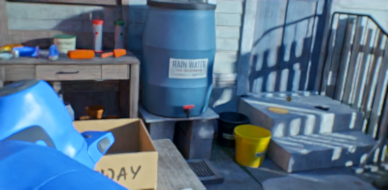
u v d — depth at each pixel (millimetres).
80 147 555
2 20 2607
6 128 462
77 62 2414
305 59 3786
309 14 3649
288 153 2828
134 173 958
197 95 2692
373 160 3142
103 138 609
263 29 3519
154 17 2578
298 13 3602
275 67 3688
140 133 1185
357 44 3653
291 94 3733
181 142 3075
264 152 2906
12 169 284
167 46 2542
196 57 2590
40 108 497
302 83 3842
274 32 3570
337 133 3277
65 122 531
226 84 3477
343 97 3935
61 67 2415
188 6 2487
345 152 3000
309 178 2786
